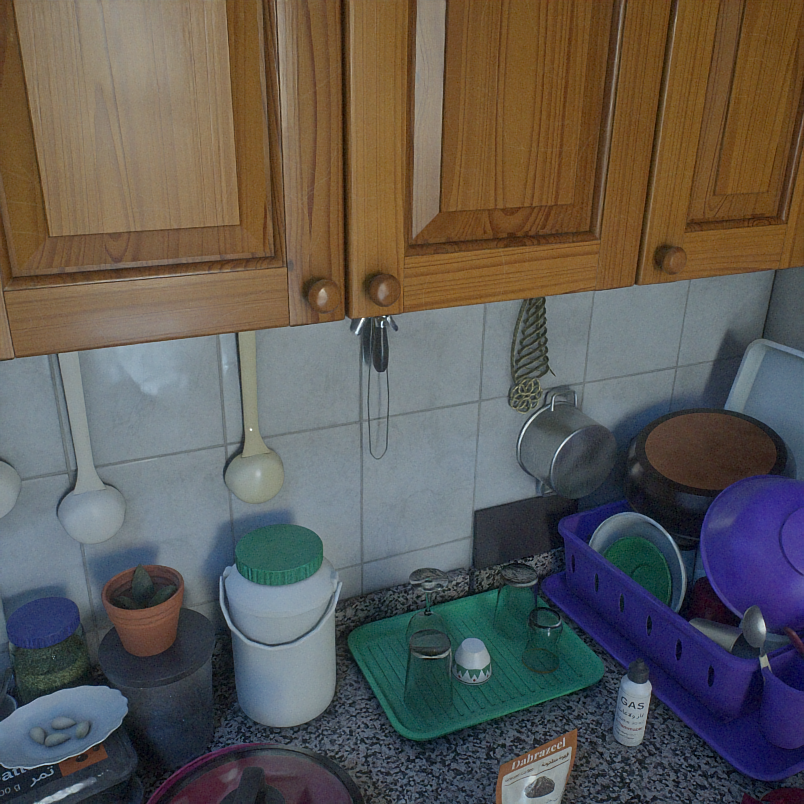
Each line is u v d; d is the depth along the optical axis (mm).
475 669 1162
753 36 853
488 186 783
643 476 1242
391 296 748
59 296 651
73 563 1055
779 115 908
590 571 1286
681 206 894
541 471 1262
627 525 1296
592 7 766
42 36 582
